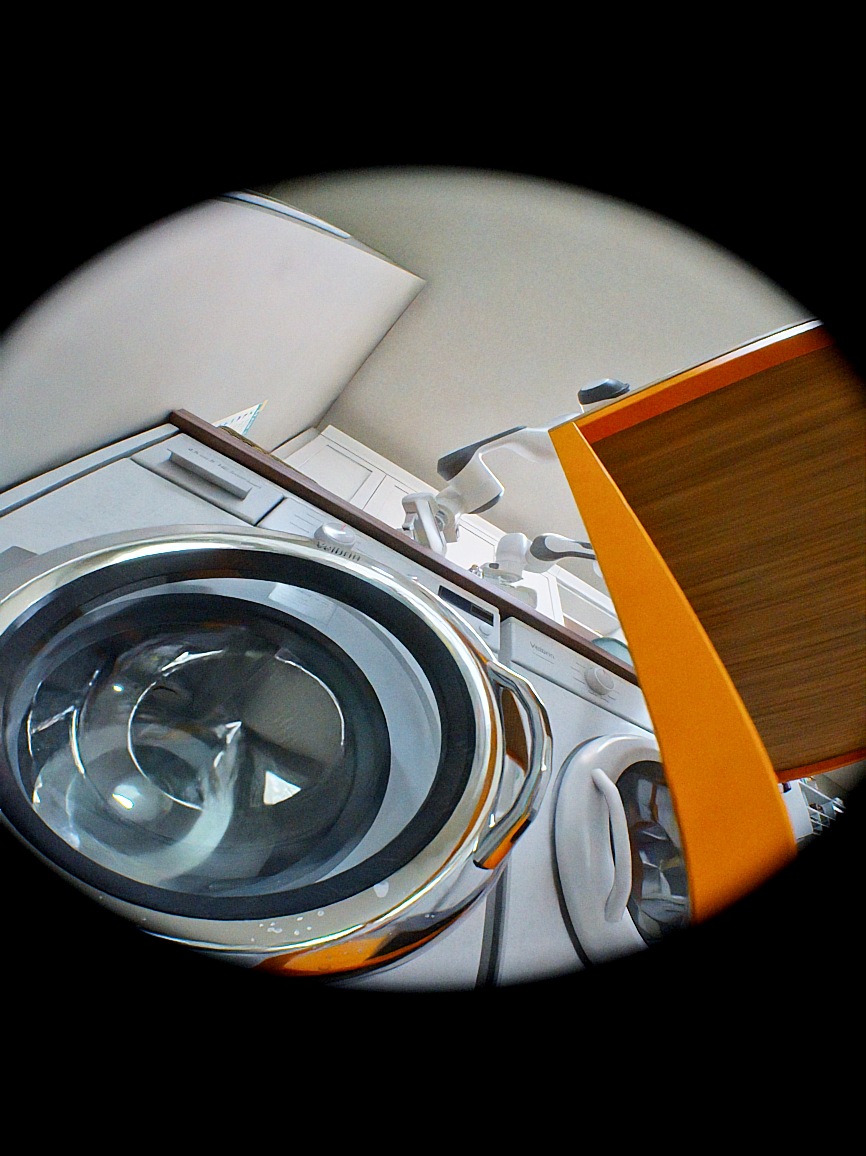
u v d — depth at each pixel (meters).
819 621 0.604
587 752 0.656
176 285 0.440
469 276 1.578
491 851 0.284
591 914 0.434
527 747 0.390
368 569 0.515
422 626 0.481
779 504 0.491
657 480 0.499
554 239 1.434
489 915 0.435
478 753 0.366
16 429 0.395
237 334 0.677
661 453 0.476
